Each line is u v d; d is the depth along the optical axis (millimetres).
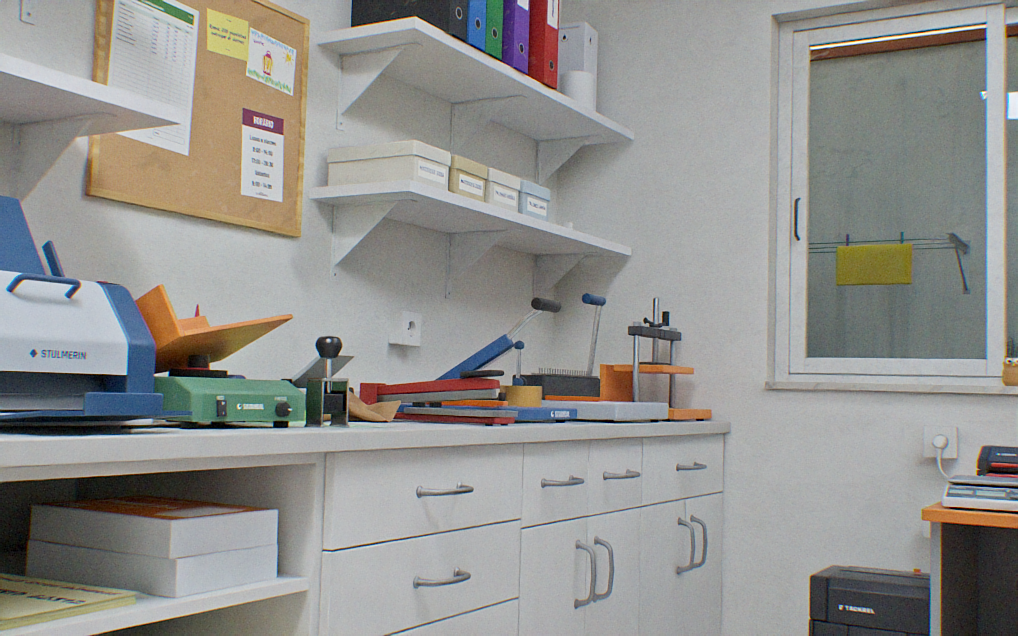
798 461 3197
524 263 3465
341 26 2699
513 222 2861
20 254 1616
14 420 1364
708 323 3363
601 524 2573
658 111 3496
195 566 1562
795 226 3304
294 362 2541
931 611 2375
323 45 2621
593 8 3638
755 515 3248
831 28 3329
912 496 3036
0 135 1902
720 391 3328
